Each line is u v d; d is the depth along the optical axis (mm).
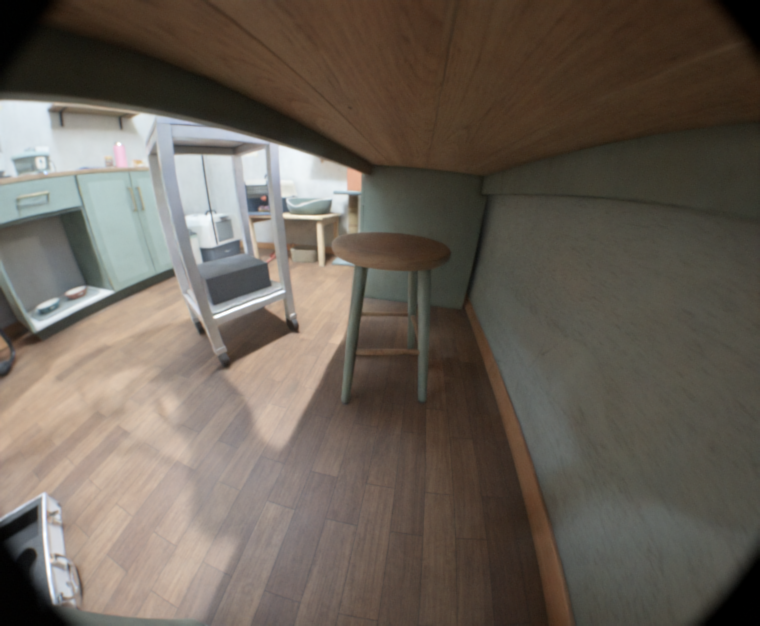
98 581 145
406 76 194
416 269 442
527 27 96
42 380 439
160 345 752
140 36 81
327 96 252
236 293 731
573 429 340
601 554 191
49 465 259
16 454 223
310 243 2097
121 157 849
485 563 305
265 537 321
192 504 337
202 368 688
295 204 1768
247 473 426
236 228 1853
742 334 108
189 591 204
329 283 1456
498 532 354
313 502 397
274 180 656
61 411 388
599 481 250
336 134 454
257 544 307
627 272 274
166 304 1040
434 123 340
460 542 343
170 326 873
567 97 168
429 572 297
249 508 362
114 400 490
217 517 330
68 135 660
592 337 339
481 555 318
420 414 629
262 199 1519
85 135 757
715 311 140
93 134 802
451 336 1009
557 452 366
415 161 773
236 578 247
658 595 91
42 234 661
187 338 818
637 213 253
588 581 185
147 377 601
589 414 312
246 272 740
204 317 603
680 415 162
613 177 240
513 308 683
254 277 773
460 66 163
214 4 78
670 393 181
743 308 109
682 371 171
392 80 205
